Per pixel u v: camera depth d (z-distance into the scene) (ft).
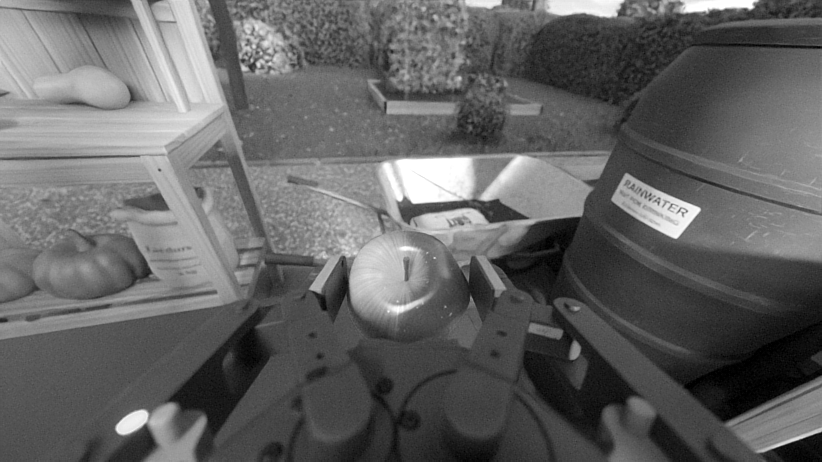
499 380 0.188
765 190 1.322
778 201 1.309
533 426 0.185
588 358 0.261
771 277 1.472
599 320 0.291
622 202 1.956
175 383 0.210
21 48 2.214
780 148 1.262
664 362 2.121
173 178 1.878
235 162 3.105
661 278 1.811
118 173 1.790
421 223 3.874
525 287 4.742
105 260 2.578
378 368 0.230
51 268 2.400
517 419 0.189
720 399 2.678
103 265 2.566
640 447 0.192
